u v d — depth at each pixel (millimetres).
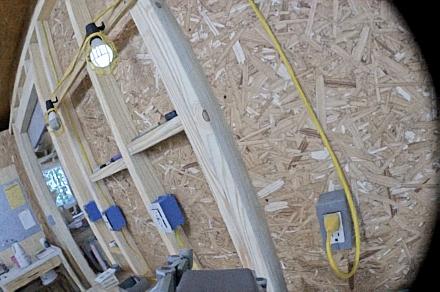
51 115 930
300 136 391
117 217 1051
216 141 531
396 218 291
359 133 314
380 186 307
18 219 2224
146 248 1083
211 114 542
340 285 406
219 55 438
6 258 1973
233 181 538
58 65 1058
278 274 593
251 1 343
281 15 329
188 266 202
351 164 339
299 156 405
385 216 309
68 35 930
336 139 347
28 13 1052
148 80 704
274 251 600
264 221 593
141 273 1106
